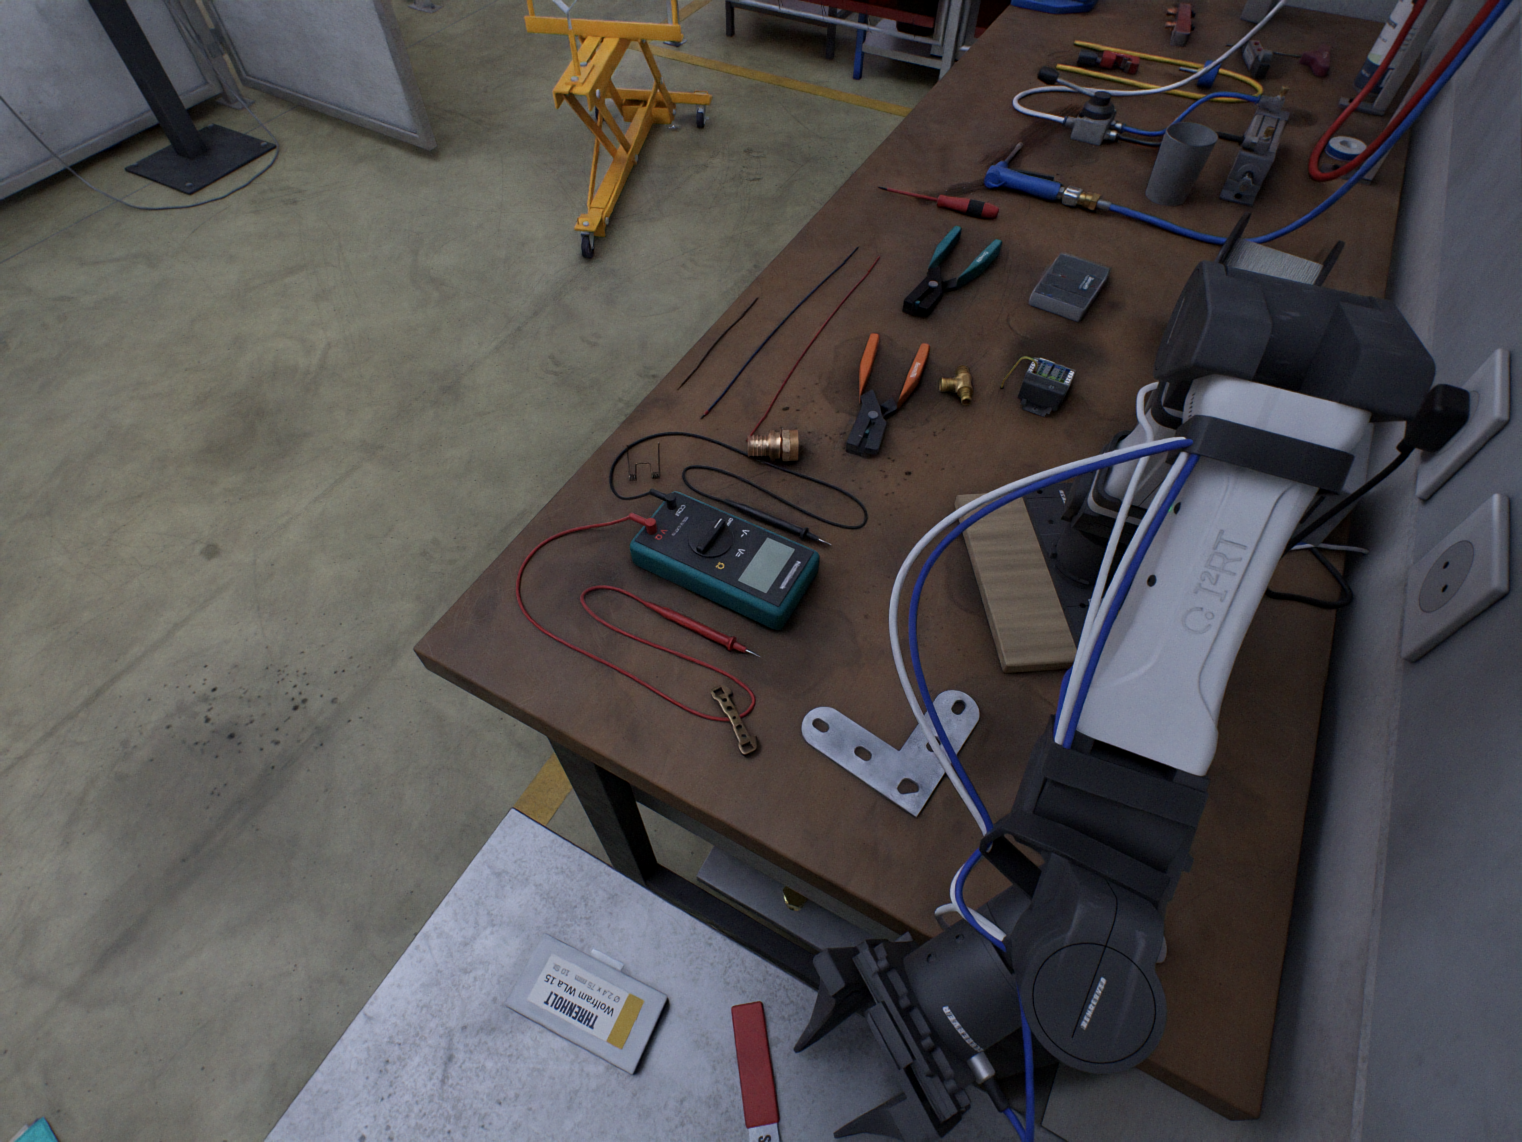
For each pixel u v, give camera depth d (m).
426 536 1.968
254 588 1.877
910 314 1.030
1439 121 1.255
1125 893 0.357
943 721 0.693
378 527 1.985
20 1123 1.271
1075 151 1.278
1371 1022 0.412
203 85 3.177
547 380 2.303
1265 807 0.653
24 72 2.698
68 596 1.864
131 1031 1.346
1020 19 1.583
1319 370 0.375
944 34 3.090
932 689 0.717
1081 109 1.361
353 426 2.193
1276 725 0.696
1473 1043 0.344
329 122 3.210
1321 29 1.553
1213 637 0.370
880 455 0.886
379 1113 0.491
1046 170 1.244
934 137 1.305
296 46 2.959
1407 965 0.405
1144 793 0.384
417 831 1.543
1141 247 1.121
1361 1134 0.385
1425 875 0.421
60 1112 1.280
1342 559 0.801
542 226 2.769
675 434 0.904
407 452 2.135
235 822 1.553
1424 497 0.602
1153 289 1.064
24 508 2.022
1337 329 0.370
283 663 1.759
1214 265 0.407
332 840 1.533
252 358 2.361
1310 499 0.354
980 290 1.063
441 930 0.553
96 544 1.954
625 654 0.738
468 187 2.920
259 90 3.236
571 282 2.579
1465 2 1.034
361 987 1.384
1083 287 1.028
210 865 1.505
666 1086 0.499
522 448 2.144
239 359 2.359
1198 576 0.368
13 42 2.645
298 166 3.009
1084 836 0.392
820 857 0.630
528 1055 0.509
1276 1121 0.550
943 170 1.244
